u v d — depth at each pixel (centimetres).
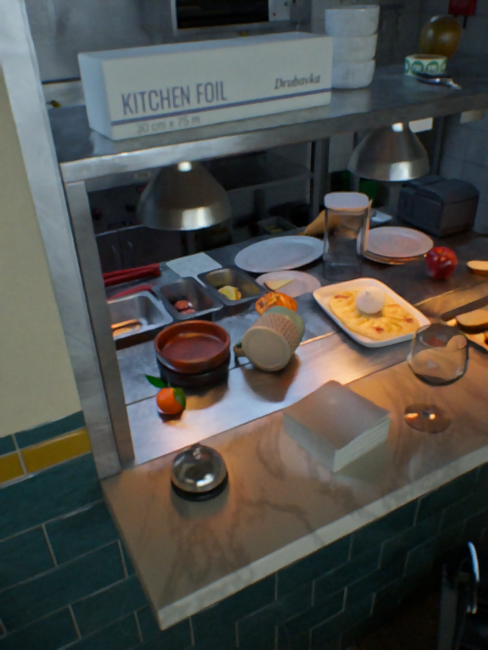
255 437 92.1
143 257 268.2
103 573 95.7
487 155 346.8
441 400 98.5
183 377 101.0
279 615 131.3
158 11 263.5
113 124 68.4
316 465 86.6
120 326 129.3
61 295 68.8
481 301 123.4
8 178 60.0
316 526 77.3
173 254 275.2
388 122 81.6
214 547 74.9
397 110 81.4
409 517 139.9
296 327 106.1
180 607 69.3
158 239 267.6
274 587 124.5
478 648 136.8
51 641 97.3
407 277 136.8
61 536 87.2
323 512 79.2
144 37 288.9
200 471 80.0
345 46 89.2
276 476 85.0
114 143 68.7
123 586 99.8
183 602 69.1
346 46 89.1
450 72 104.0
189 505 80.9
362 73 91.4
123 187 247.8
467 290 130.6
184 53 69.1
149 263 271.2
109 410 82.2
